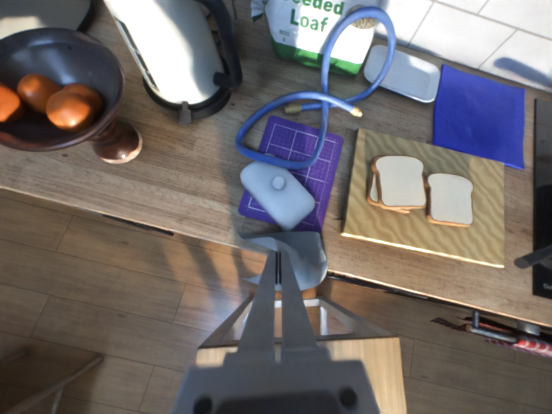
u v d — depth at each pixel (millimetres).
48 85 306
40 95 300
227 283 1269
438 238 451
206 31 366
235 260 1298
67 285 1182
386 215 449
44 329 1133
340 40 439
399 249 457
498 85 563
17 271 1170
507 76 571
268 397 66
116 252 1239
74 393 1095
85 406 1089
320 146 458
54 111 279
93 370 1121
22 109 295
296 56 489
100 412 1091
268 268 174
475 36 507
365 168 464
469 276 461
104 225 1259
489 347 1359
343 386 79
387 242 439
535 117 558
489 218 473
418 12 490
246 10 532
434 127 518
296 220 395
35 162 414
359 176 459
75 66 338
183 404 72
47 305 1154
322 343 475
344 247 445
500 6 449
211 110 456
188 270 1260
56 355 1117
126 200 418
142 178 429
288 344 115
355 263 441
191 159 447
